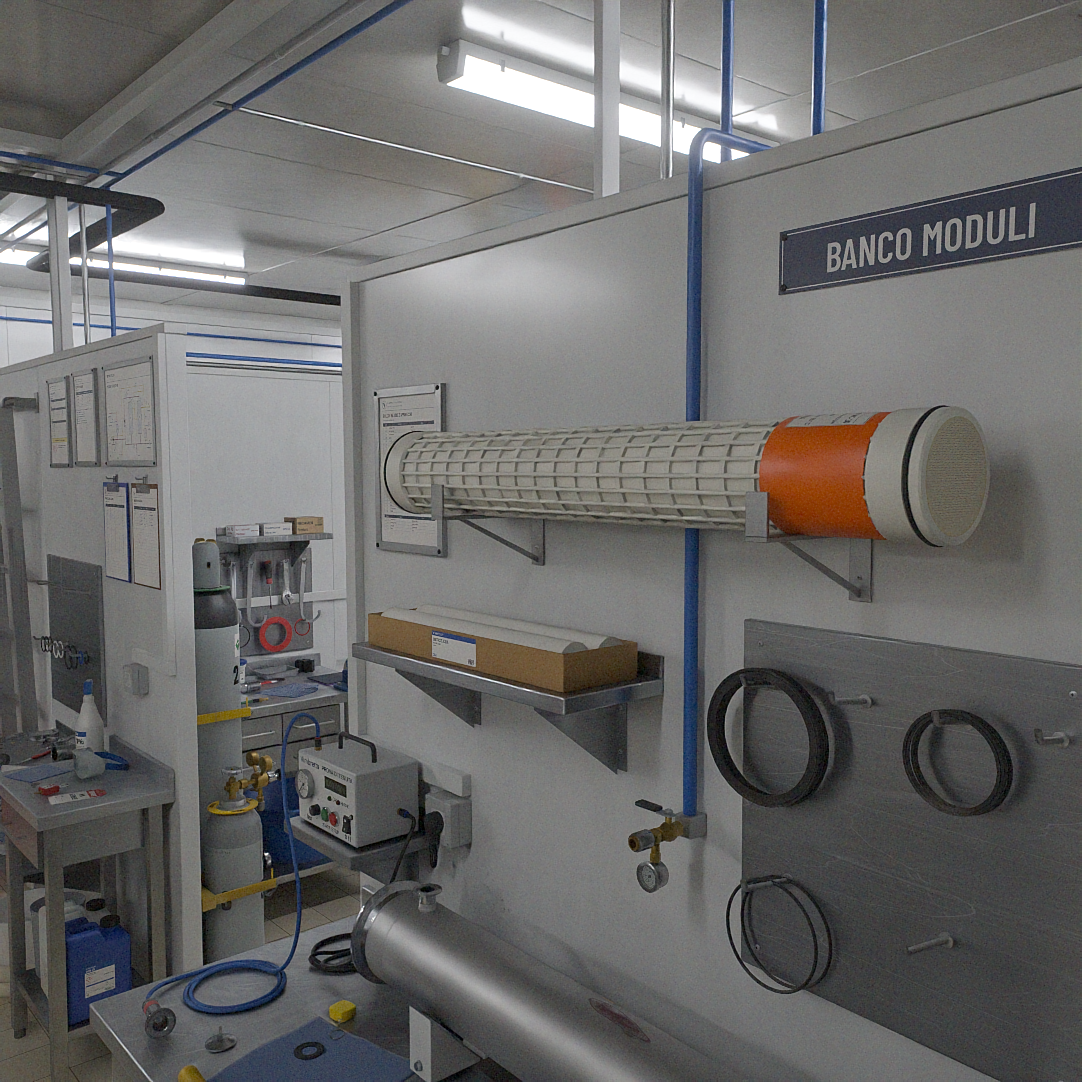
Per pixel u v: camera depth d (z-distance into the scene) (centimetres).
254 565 450.2
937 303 118.3
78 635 370.6
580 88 316.9
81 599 365.7
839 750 129.5
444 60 292.5
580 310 163.7
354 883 449.0
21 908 328.6
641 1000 161.6
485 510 161.3
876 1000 127.6
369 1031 177.4
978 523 107.9
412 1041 163.7
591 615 165.5
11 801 306.7
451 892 200.4
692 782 147.6
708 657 147.2
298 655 465.3
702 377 145.3
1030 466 111.2
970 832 117.0
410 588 205.9
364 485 217.3
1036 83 108.5
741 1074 146.9
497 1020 150.7
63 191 387.0
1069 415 107.9
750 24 279.3
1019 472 112.2
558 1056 140.7
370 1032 177.1
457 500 163.0
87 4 267.7
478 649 159.1
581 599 167.2
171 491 301.1
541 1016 146.1
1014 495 112.7
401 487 171.3
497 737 186.5
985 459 108.0
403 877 209.2
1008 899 114.1
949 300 117.2
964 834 117.6
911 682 121.5
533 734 178.5
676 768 153.1
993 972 115.9
